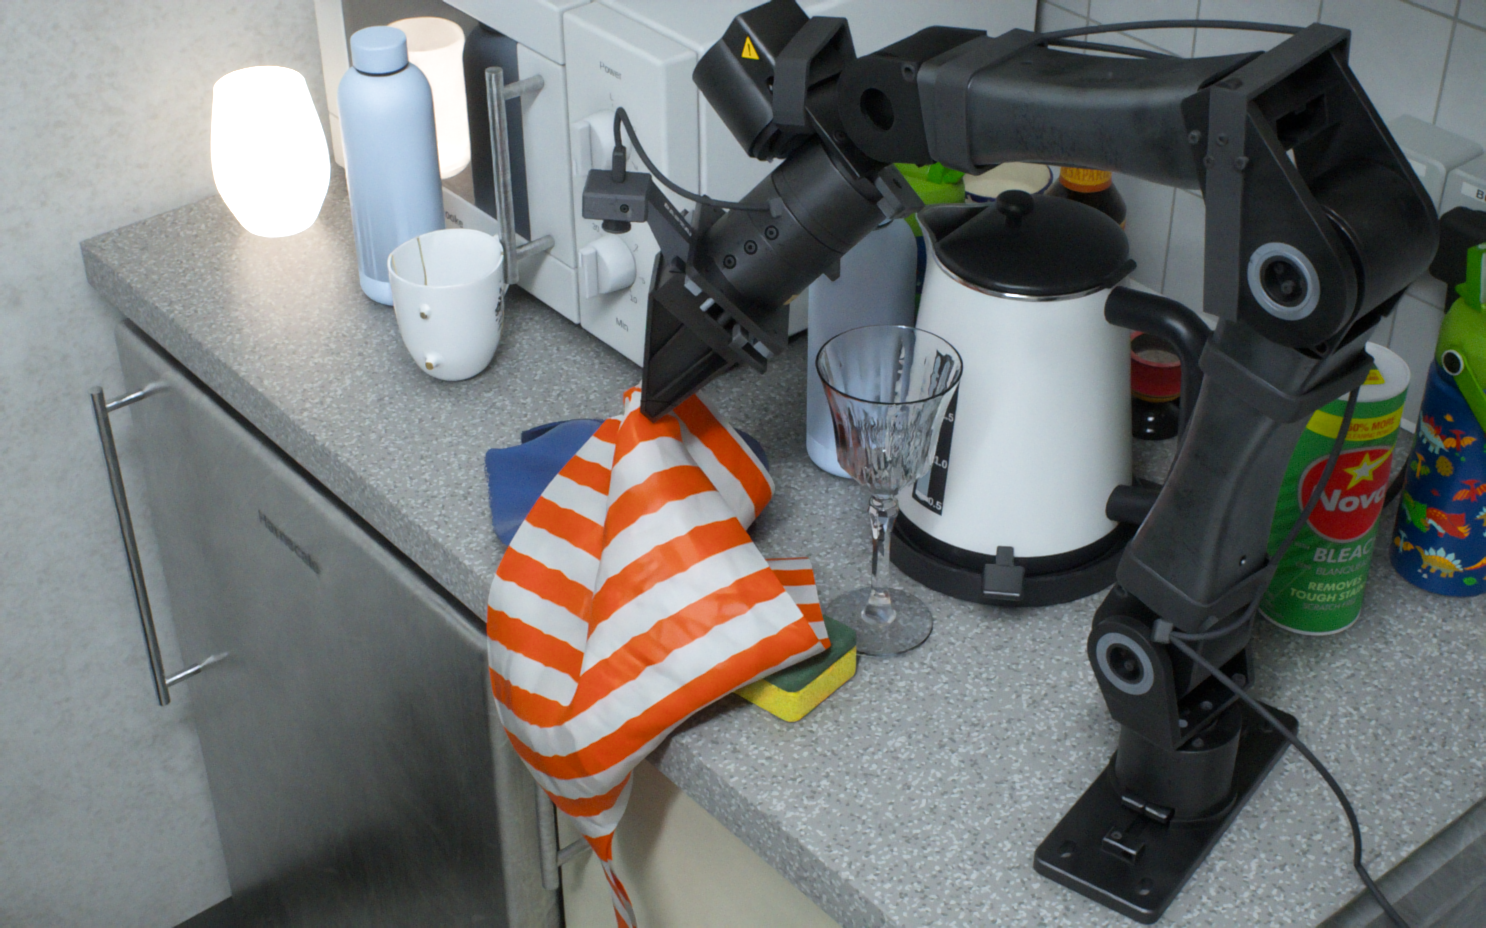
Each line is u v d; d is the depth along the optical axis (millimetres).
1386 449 1250
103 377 1842
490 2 1512
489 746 1476
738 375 1567
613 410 1530
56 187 1730
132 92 1735
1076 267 1258
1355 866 1149
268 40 1796
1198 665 1119
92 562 1924
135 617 1984
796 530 1414
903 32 1513
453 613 1448
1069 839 1169
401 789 1644
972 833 1188
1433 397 1297
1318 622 1318
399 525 1447
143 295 1663
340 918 1894
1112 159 999
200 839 2170
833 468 1454
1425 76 1383
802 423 1516
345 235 1738
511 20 1500
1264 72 934
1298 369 977
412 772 1611
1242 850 1177
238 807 2006
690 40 1403
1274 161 922
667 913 1452
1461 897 1147
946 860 1171
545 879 1481
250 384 1560
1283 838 1184
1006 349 1268
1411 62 1387
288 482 1581
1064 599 1348
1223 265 965
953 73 1051
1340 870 1164
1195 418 1036
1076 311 1258
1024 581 1308
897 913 1140
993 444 1301
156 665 1891
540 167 1547
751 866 1328
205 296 1661
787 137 1176
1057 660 1307
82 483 1877
